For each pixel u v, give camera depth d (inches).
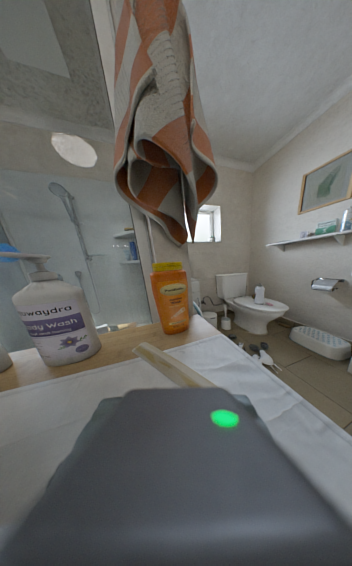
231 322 59.71
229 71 26.84
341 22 22.03
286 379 30.07
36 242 38.26
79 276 42.74
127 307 51.27
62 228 39.47
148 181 10.56
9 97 28.51
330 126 33.91
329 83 29.79
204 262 58.27
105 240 43.81
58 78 26.21
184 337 10.30
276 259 53.62
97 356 8.74
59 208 38.24
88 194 39.68
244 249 63.93
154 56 6.41
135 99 6.48
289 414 4.78
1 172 33.11
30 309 6.87
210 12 20.36
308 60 26.06
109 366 7.74
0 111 30.49
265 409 4.99
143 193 10.84
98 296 46.96
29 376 7.42
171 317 10.19
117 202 42.53
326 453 3.78
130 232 39.19
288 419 4.63
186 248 13.78
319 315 43.63
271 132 40.47
